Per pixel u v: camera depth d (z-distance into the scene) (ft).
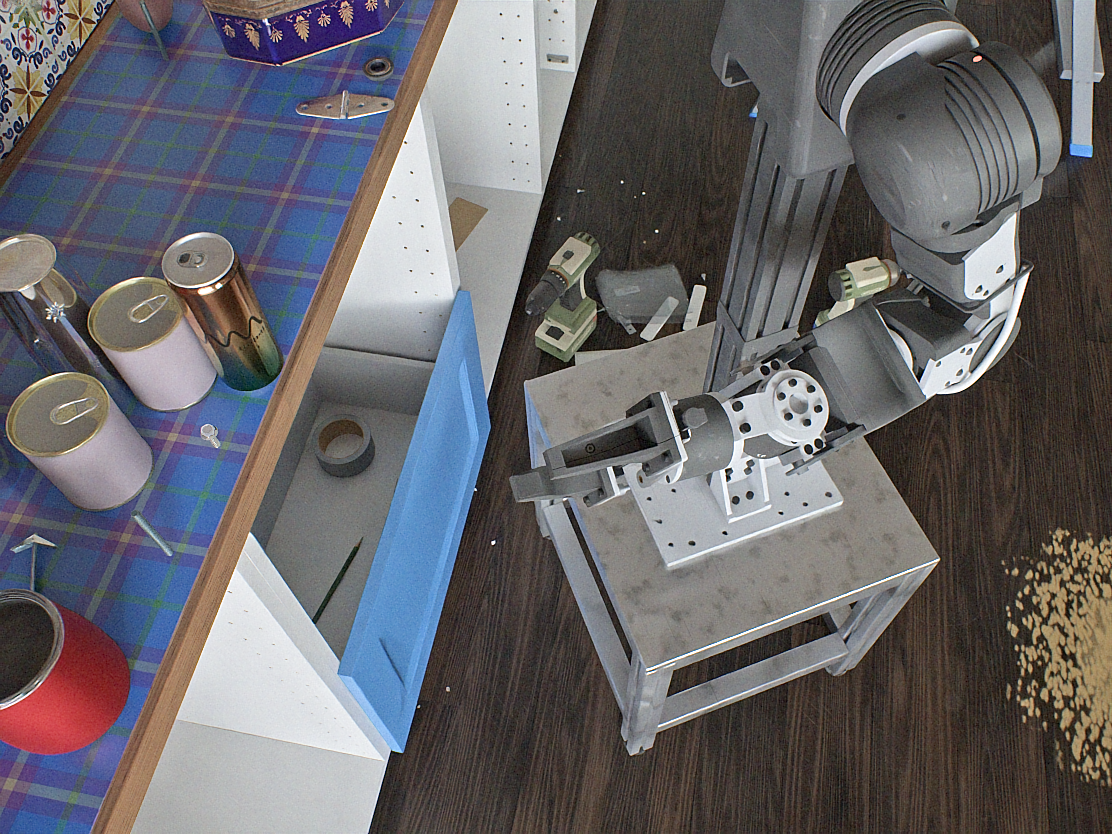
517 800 5.024
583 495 2.378
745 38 2.395
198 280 2.377
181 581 2.470
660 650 3.841
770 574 3.999
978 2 8.343
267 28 3.368
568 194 7.272
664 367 4.553
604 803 5.011
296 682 3.766
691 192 7.255
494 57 5.926
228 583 2.595
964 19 8.230
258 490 2.694
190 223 3.118
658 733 5.186
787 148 2.364
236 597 2.967
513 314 6.689
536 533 5.816
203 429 2.608
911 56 2.037
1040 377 6.322
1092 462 5.986
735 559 4.037
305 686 3.794
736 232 3.060
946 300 2.476
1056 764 5.062
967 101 1.926
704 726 5.200
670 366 4.555
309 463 5.512
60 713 2.054
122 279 3.001
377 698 4.226
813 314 6.632
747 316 3.187
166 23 3.562
